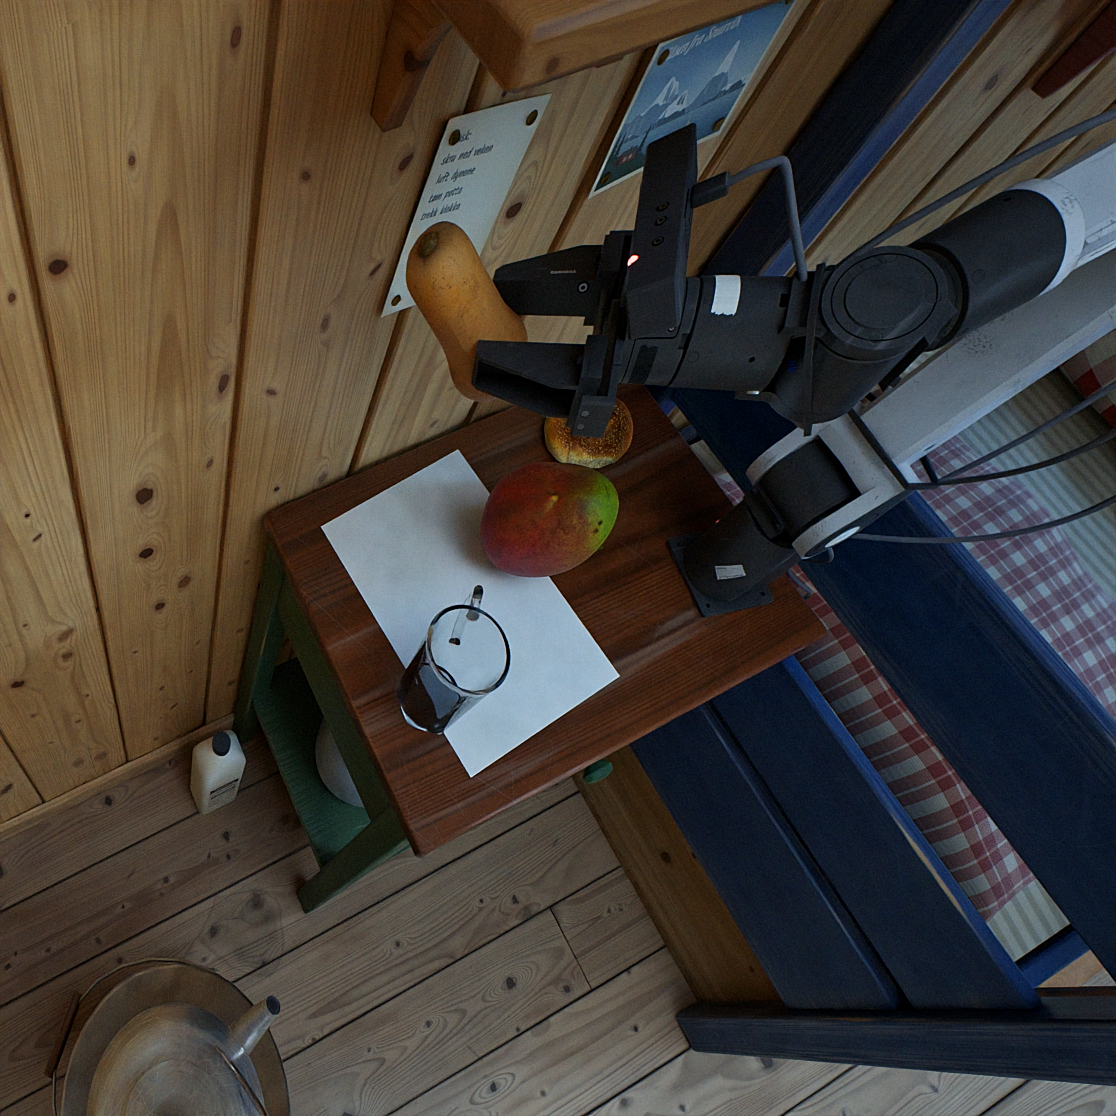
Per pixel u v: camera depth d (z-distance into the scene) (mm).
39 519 617
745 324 401
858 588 728
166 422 588
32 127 362
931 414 526
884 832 778
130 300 475
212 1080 576
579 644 701
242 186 447
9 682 833
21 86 345
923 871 752
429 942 1216
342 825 1066
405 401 724
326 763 1043
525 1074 1144
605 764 726
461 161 499
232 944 1215
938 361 518
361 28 396
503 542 659
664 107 545
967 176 878
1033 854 656
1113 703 804
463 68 448
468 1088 1137
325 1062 1151
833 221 829
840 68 606
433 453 785
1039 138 882
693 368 424
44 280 435
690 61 519
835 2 542
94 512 643
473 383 484
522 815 1294
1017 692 631
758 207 694
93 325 478
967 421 519
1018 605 826
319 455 734
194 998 699
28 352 476
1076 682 600
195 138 405
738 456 805
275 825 1288
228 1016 693
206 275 486
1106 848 606
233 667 1125
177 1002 667
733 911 1010
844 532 590
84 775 1228
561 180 565
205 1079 575
